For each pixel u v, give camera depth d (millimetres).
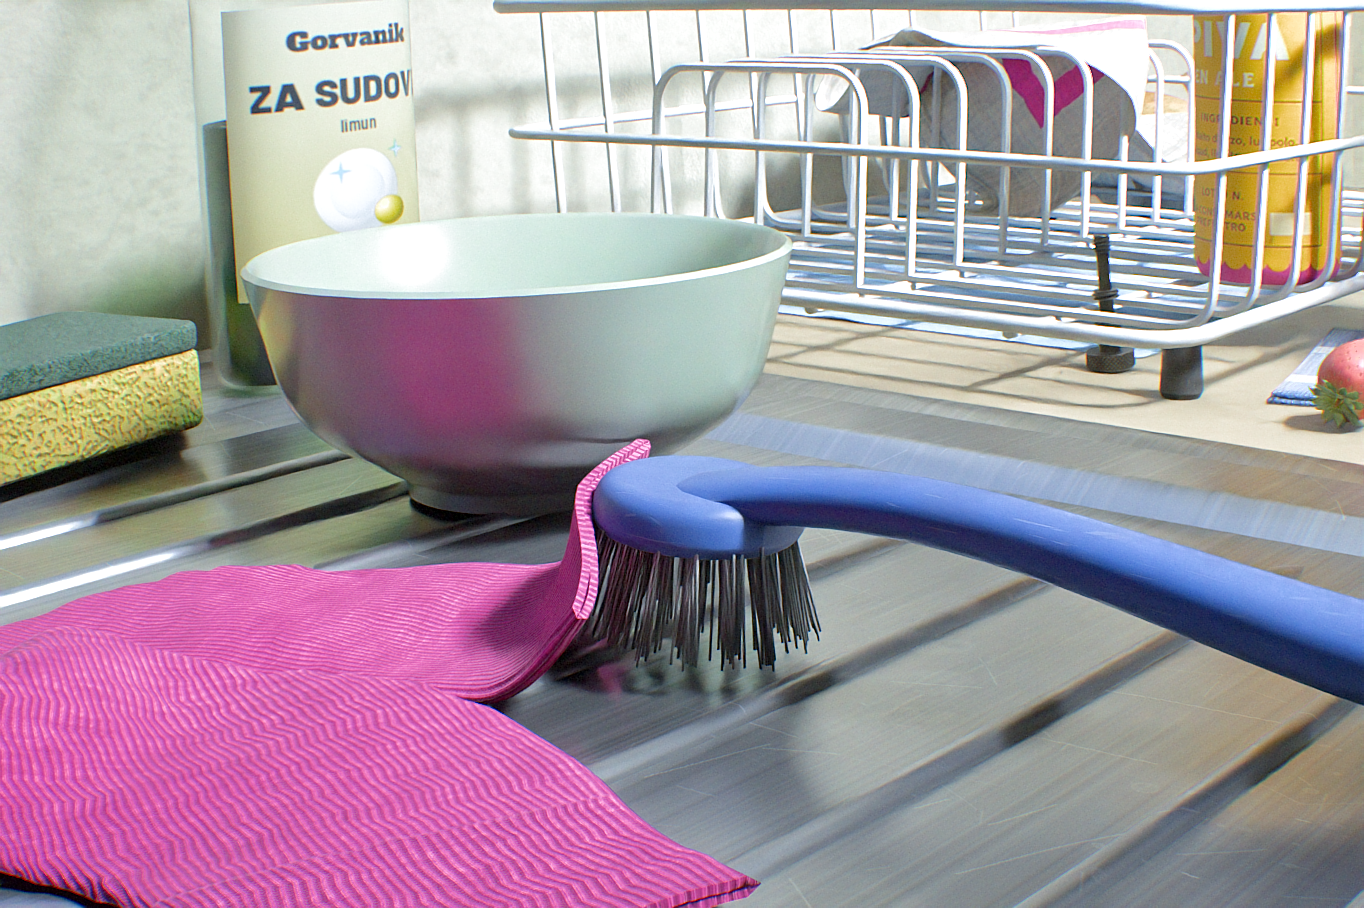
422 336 462
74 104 675
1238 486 493
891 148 633
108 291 697
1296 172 659
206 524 517
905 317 646
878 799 329
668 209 827
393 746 346
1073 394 622
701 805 335
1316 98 655
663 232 580
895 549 475
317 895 293
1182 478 503
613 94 868
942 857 311
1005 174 750
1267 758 337
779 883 305
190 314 724
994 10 593
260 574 452
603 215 589
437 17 790
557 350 463
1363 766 335
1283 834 311
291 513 515
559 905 288
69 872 306
